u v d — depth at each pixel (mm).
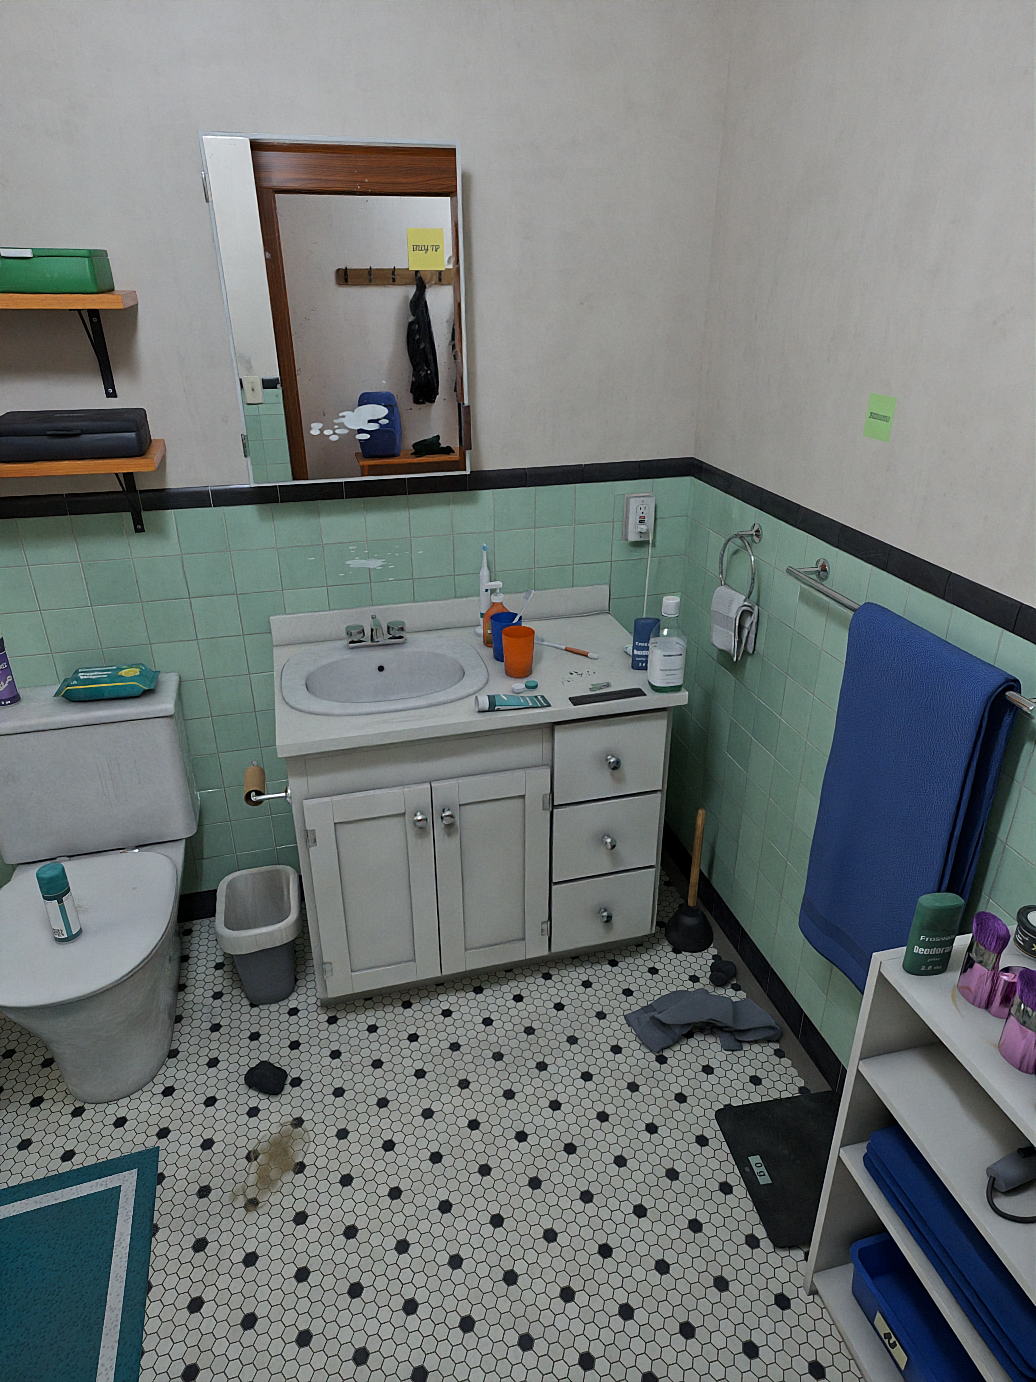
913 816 1469
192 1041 2156
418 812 1959
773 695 2058
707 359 2191
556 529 2312
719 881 2469
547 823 2068
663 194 2033
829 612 1802
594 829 2112
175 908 1981
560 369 2141
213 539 2099
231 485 2059
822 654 1844
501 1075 2058
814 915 1778
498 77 1855
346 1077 2056
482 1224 1749
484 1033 2168
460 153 1894
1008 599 1351
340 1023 2200
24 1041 2166
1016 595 1340
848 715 1603
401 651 2177
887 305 1543
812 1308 1615
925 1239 1305
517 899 2155
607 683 2002
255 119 1780
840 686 1796
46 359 1863
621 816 2116
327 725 1848
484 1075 2058
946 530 1464
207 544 2101
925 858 1450
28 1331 1592
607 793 2075
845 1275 1600
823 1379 1519
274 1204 1789
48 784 2049
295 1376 1525
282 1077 2022
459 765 1959
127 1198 1801
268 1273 1672
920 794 1445
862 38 1540
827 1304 1567
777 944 2186
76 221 1777
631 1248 1706
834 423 1722
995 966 1167
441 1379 1517
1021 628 1330
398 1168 1854
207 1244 1722
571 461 2247
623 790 2084
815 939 1783
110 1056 1934
